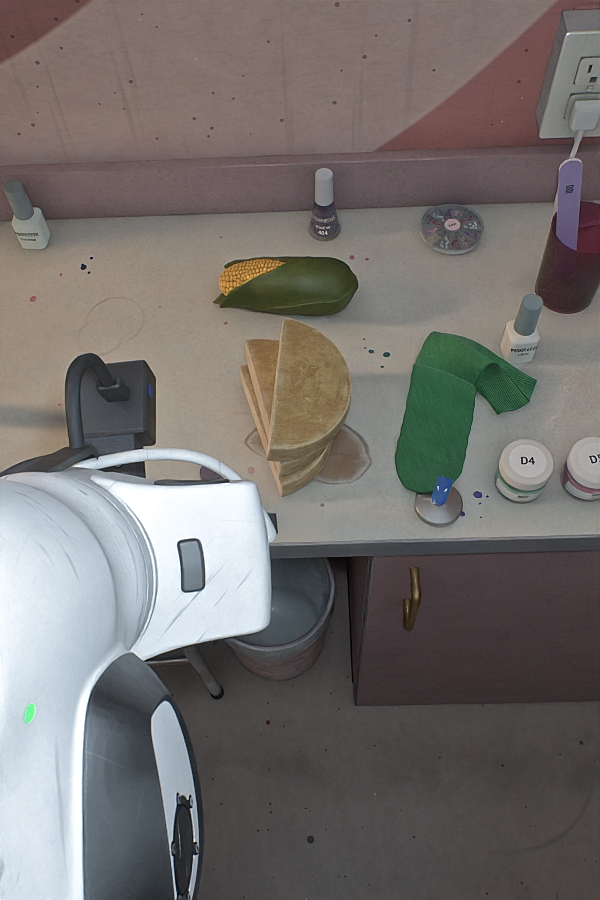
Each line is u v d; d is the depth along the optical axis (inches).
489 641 43.40
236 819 57.44
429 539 30.30
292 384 29.66
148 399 17.78
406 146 35.94
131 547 12.60
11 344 34.97
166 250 37.09
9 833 8.70
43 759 9.01
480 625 40.92
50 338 35.05
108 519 12.47
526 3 30.33
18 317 35.62
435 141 35.73
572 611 39.18
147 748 10.09
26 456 32.44
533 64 32.53
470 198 37.35
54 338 35.04
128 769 9.85
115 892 9.48
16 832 8.76
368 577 35.95
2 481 11.00
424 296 35.42
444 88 33.43
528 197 37.35
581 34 29.92
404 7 30.40
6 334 35.22
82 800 9.49
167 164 35.71
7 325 35.44
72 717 9.62
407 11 30.54
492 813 57.08
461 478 31.37
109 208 37.57
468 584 35.71
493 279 35.72
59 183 36.24
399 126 35.02
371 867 55.78
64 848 9.25
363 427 32.54
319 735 59.85
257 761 59.16
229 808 57.78
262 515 14.00
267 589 13.91
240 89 33.33
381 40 31.54
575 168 29.56
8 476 12.74
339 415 29.42
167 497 13.45
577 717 59.83
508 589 36.34
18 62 32.14
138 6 30.22
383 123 34.87
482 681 51.05
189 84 33.10
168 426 32.86
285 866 55.98
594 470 29.45
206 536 13.56
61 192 36.69
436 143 35.83
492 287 35.52
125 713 10.11
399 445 31.99
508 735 59.41
